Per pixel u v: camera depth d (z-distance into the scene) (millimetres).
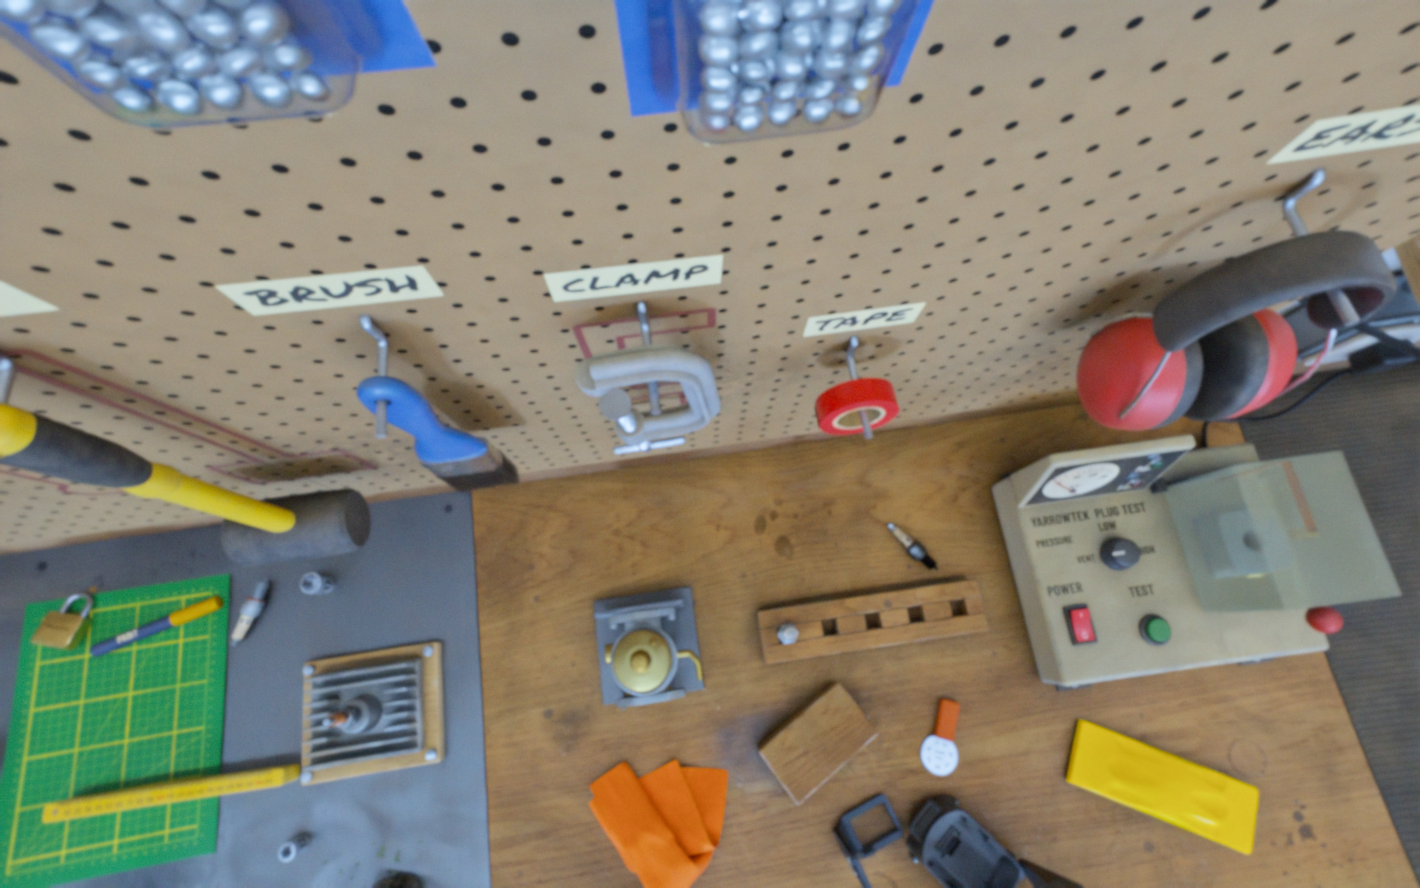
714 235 376
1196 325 435
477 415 589
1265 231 475
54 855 808
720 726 851
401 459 676
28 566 890
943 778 840
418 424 453
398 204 315
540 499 919
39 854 808
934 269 453
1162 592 831
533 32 240
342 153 281
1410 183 443
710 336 503
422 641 872
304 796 826
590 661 868
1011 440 949
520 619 880
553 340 471
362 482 732
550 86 263
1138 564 839
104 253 322
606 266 390
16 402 450
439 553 900
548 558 900
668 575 896
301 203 306
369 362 464
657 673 750
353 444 614
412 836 817
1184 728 859
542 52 248
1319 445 954
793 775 803
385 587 888
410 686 813
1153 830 830
